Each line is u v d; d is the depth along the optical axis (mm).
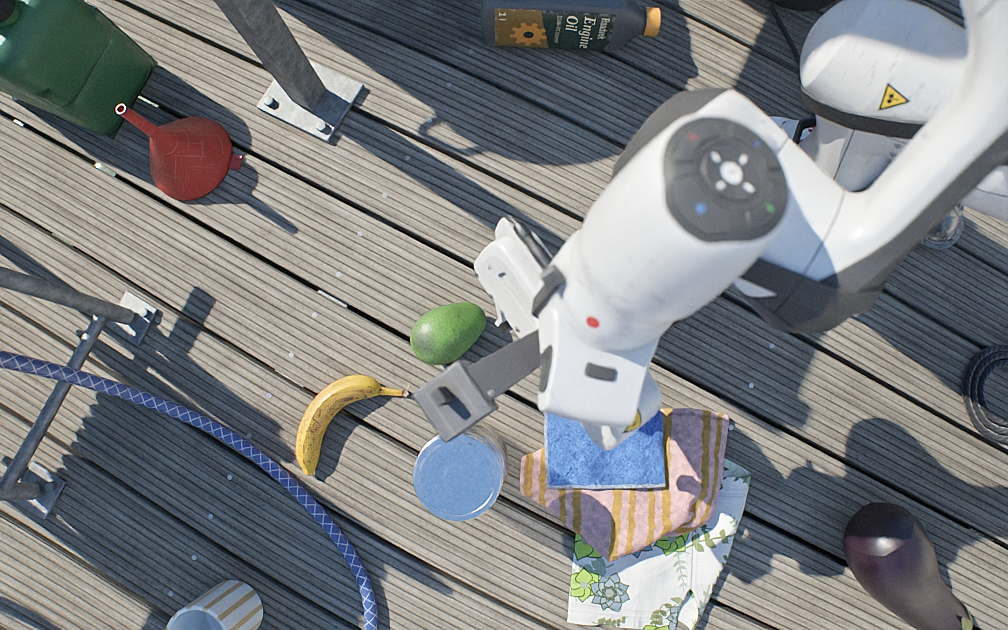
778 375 729
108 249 740
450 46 783
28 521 691
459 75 777
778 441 718
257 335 728
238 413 715
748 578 695
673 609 684
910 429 721
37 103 691
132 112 609
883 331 738
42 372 554
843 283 314
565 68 780
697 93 336
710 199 250
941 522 705
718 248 254
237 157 753
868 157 469
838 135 458
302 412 716
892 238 295
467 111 770
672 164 255
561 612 688
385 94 772
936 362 733
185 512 697
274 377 722
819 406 724
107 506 696
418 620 685
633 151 328
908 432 721
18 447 704
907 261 752
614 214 283
